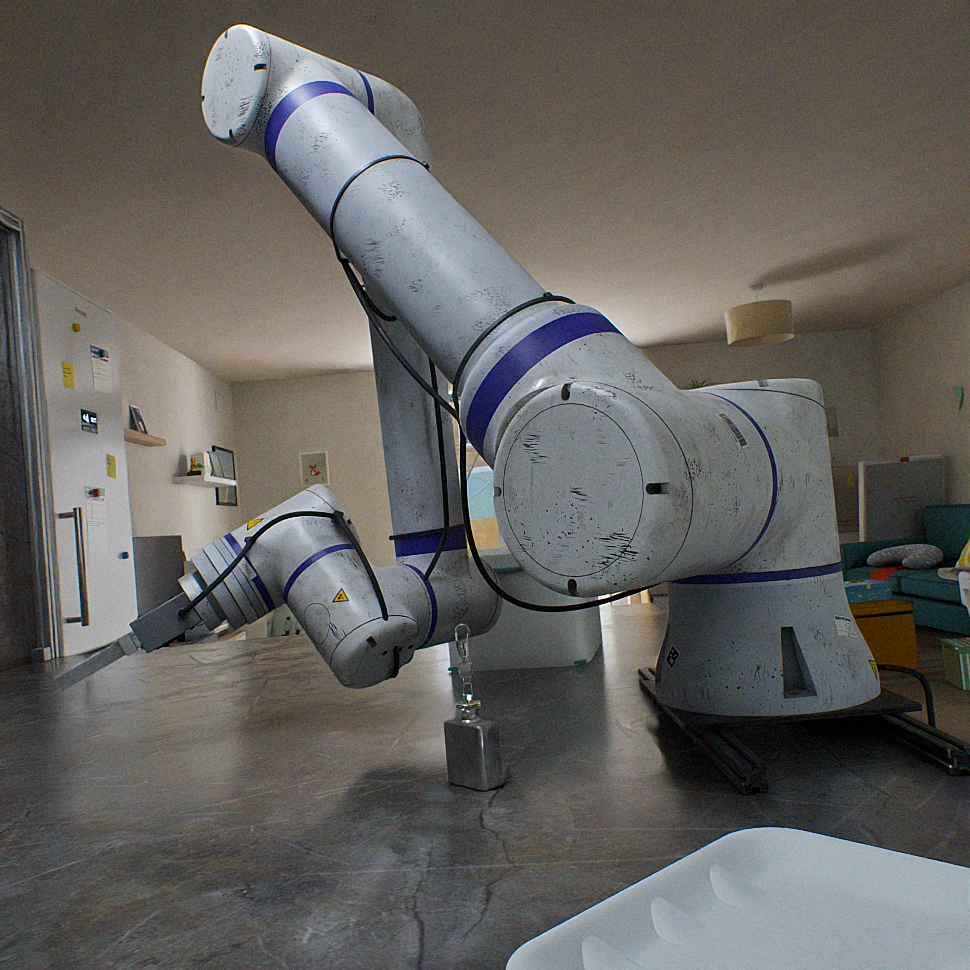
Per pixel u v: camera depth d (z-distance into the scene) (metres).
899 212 4.375
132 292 4.543
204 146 2.951
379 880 0.536
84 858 0.625
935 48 2.747
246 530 0.976
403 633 0.912
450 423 1.054
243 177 3.229
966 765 0.630
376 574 0.956
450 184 3.471
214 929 0.490
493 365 0.695
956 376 6.320
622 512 0.610
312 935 0.472
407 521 1.022
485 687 1.113
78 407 2.744
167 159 3.026
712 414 0.681
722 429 0.673
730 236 4.508
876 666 0.796
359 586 0.925
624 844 0.558
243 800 0.726
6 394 1.837
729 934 0.426
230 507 7.006
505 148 3.180
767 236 4.569
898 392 7.146
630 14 2.393
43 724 1.142
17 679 1.599
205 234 3.787
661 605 7.097
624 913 0.431
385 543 7.354
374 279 0.825
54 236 3.658
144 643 0.928
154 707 1.188
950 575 5.021
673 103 2.947
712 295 5.781
